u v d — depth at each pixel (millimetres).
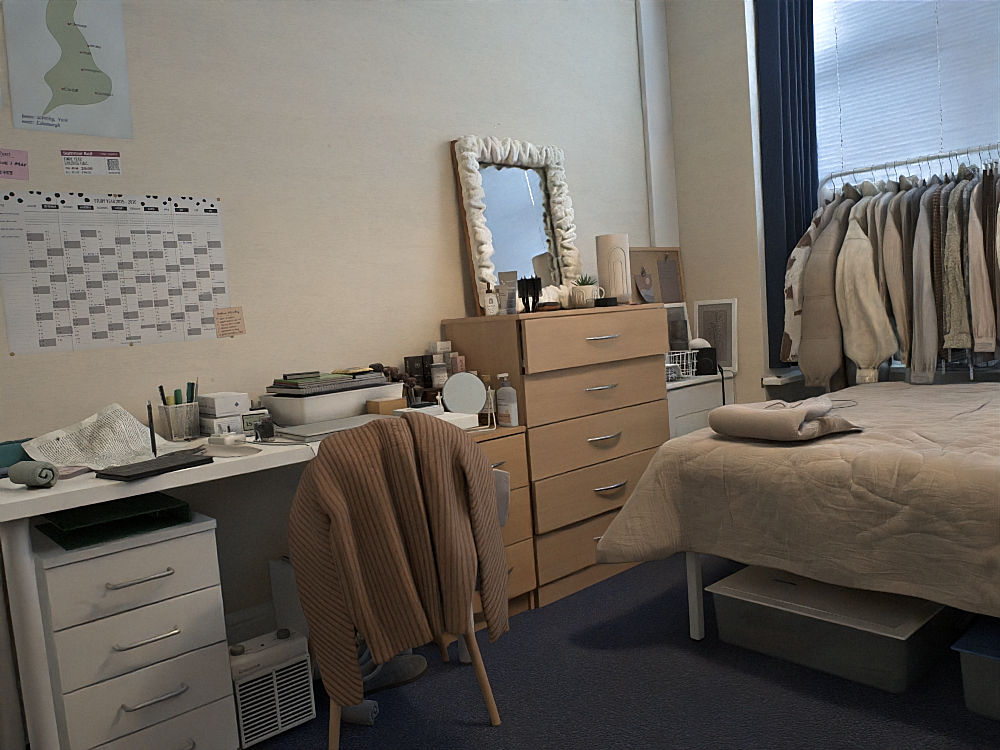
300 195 2510
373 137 2693
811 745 1729
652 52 3701
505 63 3105
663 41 3759
